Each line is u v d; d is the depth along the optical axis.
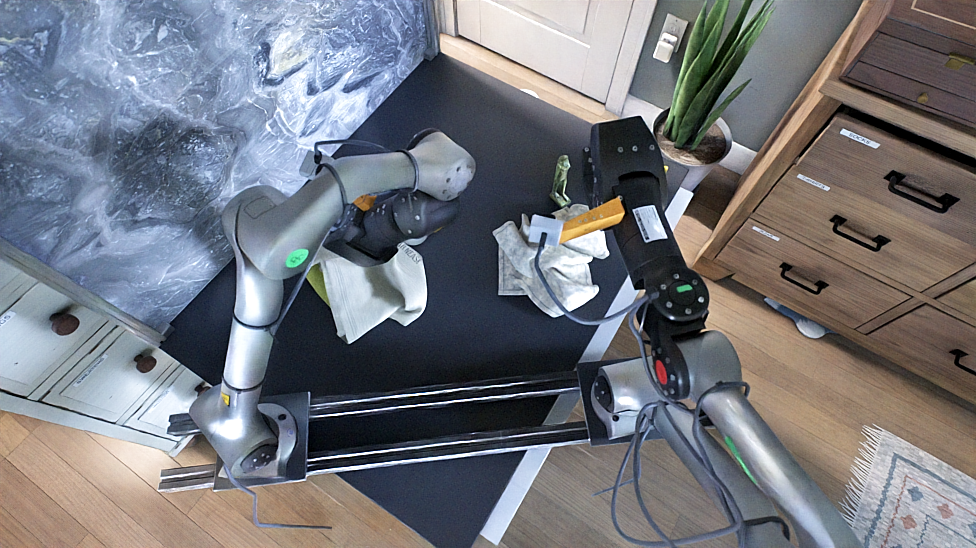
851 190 1.201
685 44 1.740
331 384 0.893
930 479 1.542
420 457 0.815
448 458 0.839
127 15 0.631
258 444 0.692
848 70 1.023
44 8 0.559
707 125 1.644
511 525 1.477
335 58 0.970
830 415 1.622
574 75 2.110
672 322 0.573
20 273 0.804
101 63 0.632
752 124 1.832
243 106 0.843
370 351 0.919
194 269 0.926
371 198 0.781
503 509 0.816
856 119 1.088
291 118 0.948
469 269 0.991
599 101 2.159
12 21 0.542
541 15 1.977
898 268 1.341
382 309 0.926
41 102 0.599
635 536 1.470
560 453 1.562
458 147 0.639
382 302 0.931
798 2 1.461
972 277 1.251
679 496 1.516
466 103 1.167
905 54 0.954
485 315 0.951
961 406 1.640
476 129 1.136
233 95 0.816
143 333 0.875
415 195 0.659
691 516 1.494
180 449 1.449
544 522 1.482
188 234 0.875
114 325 1.056
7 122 0.581
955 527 1.489
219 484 0.790
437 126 1.138
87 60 0.618
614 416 0.828
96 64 0.628
